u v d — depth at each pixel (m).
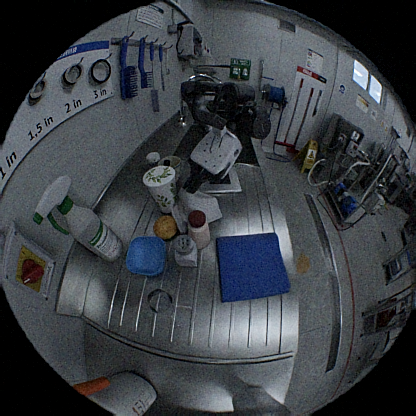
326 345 0.639
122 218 0.414
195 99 0.401
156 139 0.640
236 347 0.224
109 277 0.299
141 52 0.227
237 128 0.285
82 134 0.225
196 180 0.334
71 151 0.207
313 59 0.768
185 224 0.400
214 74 1.409
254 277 0.314
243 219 0.431
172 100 0.744
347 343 0.553
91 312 0.229
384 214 1.675
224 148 0.293
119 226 0.396
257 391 0.145
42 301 0.103
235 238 0.365
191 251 0.279
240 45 0.934
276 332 0.240
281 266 0.327
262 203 0.473
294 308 0.269
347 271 1.081
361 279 0.983
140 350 0.217
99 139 0.295
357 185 1.840
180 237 0.280
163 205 0.393
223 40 0.884
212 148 0.303
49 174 0.157
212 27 0.662
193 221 0.288
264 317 0.266
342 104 1.214
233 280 0.310
